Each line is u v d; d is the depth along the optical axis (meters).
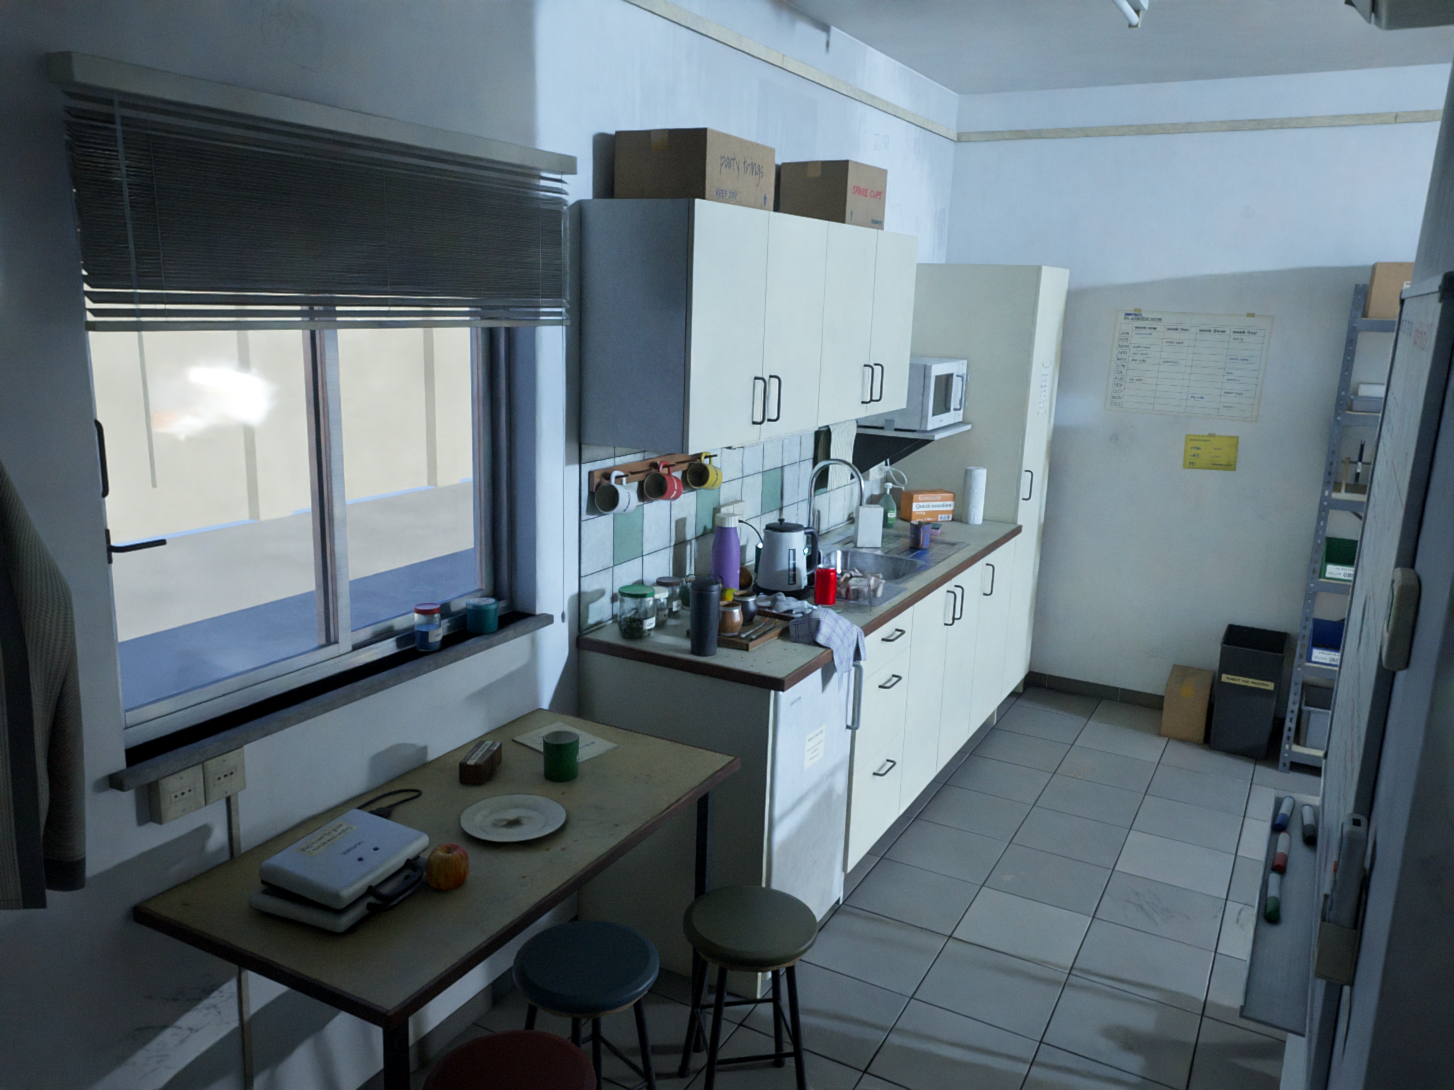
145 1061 2.029
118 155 1.683
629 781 2.498
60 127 1.678
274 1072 2.299
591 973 2.278
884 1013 2.944
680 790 2.462
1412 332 1.557
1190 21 3.711
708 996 2.987
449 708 2.610
